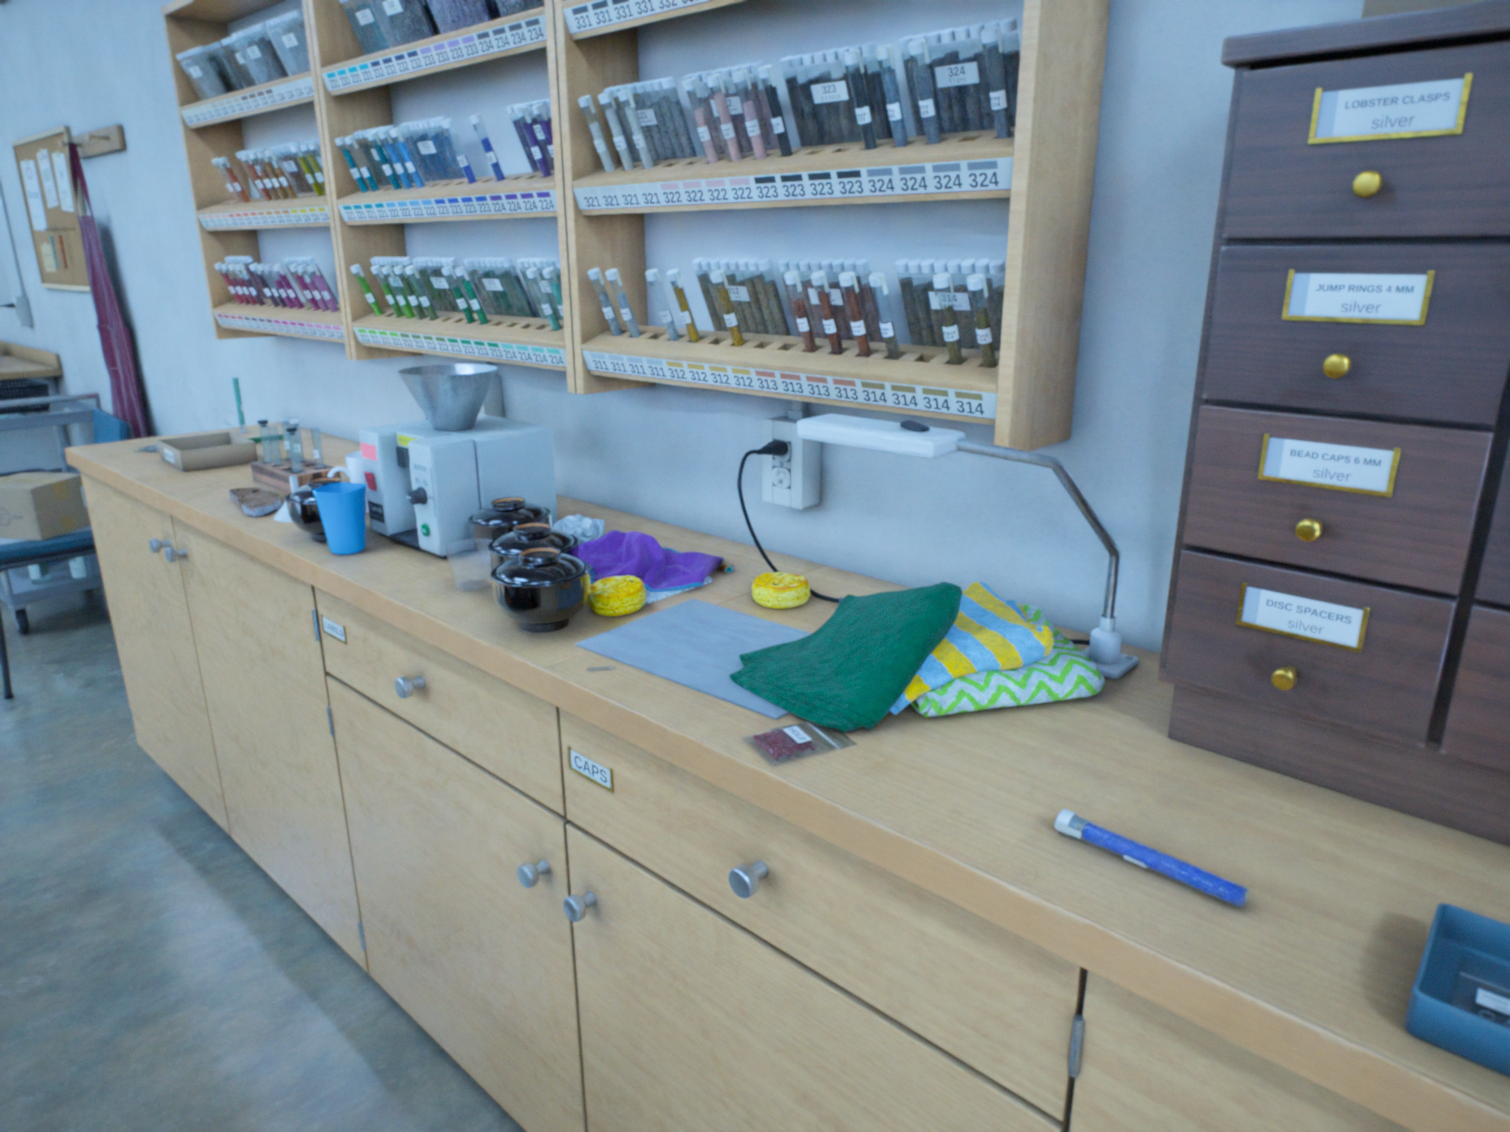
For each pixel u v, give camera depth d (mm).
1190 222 996
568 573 1158
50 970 1911
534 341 1547
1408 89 667
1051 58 935
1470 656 716
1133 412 1078
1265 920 670
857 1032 879
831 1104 927
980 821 788
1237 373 781
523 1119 1413
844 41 1203
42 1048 1724
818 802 824
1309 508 767
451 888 1406
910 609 989
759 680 1012
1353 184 682
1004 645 975
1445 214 669
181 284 2947
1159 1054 672
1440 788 774
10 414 3616
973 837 766
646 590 1320
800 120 1190
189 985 1871
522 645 1143
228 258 2388
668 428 1603
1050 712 973
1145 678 1049
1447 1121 539
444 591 1325
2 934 2013
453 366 1583
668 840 1017
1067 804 811
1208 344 792
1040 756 888
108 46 2923
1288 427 765
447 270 1675
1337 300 723
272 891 2145
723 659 1094
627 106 1309
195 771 2210
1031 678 982
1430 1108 544
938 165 1010
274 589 1623
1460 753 734
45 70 3375
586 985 1199
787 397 1235
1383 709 763
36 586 3649
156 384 3308
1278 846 753
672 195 1284
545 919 1233
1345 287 718
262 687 1772
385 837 1533
